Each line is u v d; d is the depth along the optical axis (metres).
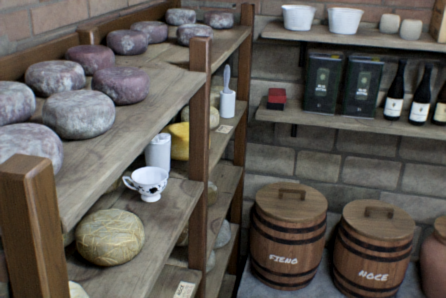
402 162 2.223
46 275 0.547
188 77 1.181
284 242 2.043
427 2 1.913
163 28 1.533
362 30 1.942
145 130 0.846
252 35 1.988
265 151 2.352
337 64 1.914
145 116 0.913
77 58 1.129
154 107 0.963
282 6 2.045
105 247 0.974
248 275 2.278
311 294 2.171
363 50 2.049
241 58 2.015
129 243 0.994
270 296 2.149
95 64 1.138
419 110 1.891
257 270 2.219
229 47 1.536
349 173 2.300
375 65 1.887
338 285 2.186
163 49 1.471
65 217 0.580
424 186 2.243
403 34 1.786
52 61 1.049
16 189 0.495
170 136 1.470
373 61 1.911
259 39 2.126
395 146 2.195
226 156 2.417
